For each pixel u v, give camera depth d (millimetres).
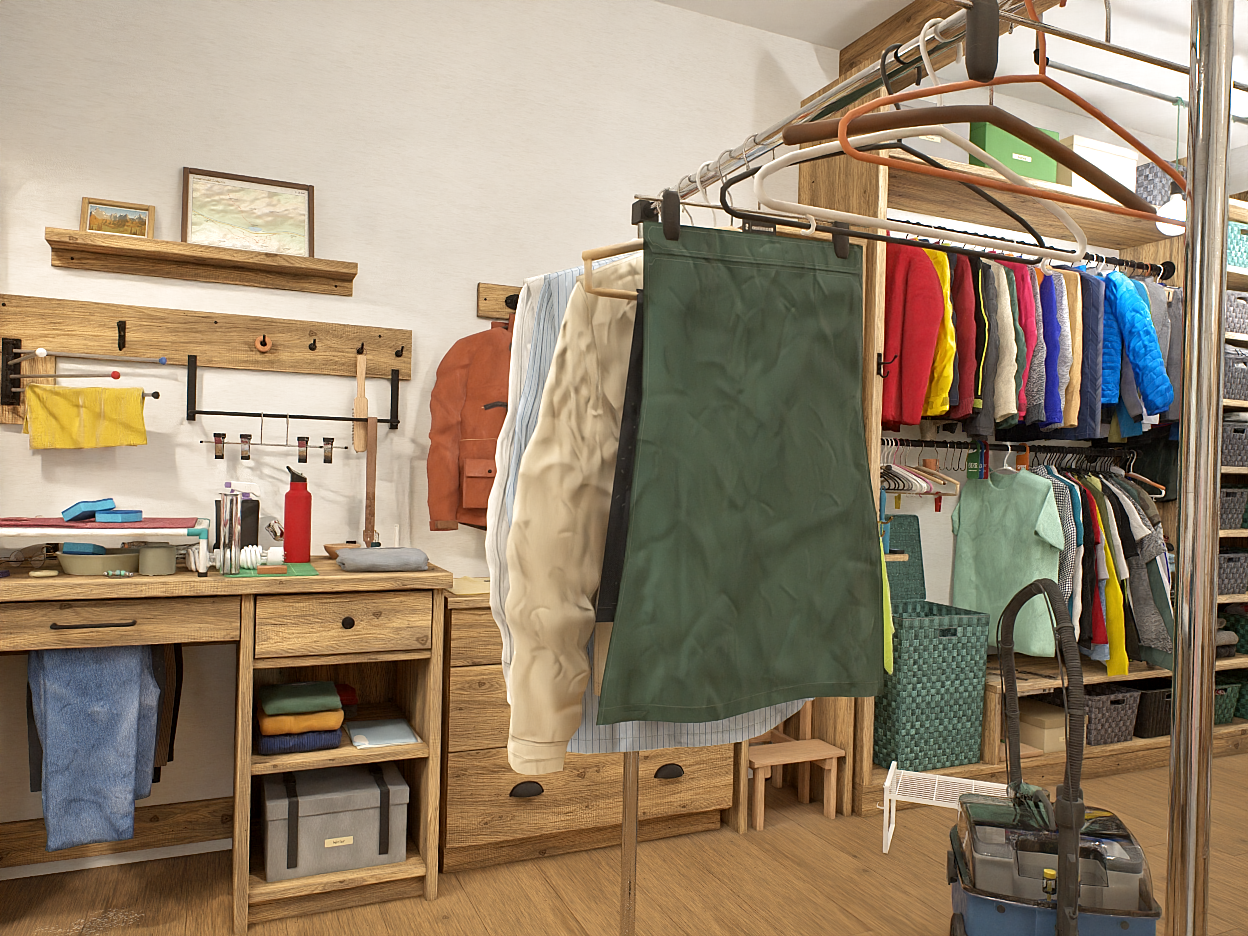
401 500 2885
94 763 2118
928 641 3221
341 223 2796
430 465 2751
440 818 2567
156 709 2209
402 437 2884
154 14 2576
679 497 1078
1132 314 3481
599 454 1160
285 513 2538
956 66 3675
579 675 1152
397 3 2855
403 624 2358
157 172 2585
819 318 1160
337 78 2784
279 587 2205
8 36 2433
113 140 2539
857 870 2654
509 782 2577
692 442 1084
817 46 3520
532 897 2434
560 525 1137
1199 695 600
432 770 2398
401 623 2356
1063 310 3460
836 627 1176
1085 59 3587
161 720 2398
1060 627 1964
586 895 2454
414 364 2896
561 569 1140
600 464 1161
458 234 2948
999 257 945
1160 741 3699
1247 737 3938
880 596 1216
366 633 2320
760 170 755
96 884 2446
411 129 2880
